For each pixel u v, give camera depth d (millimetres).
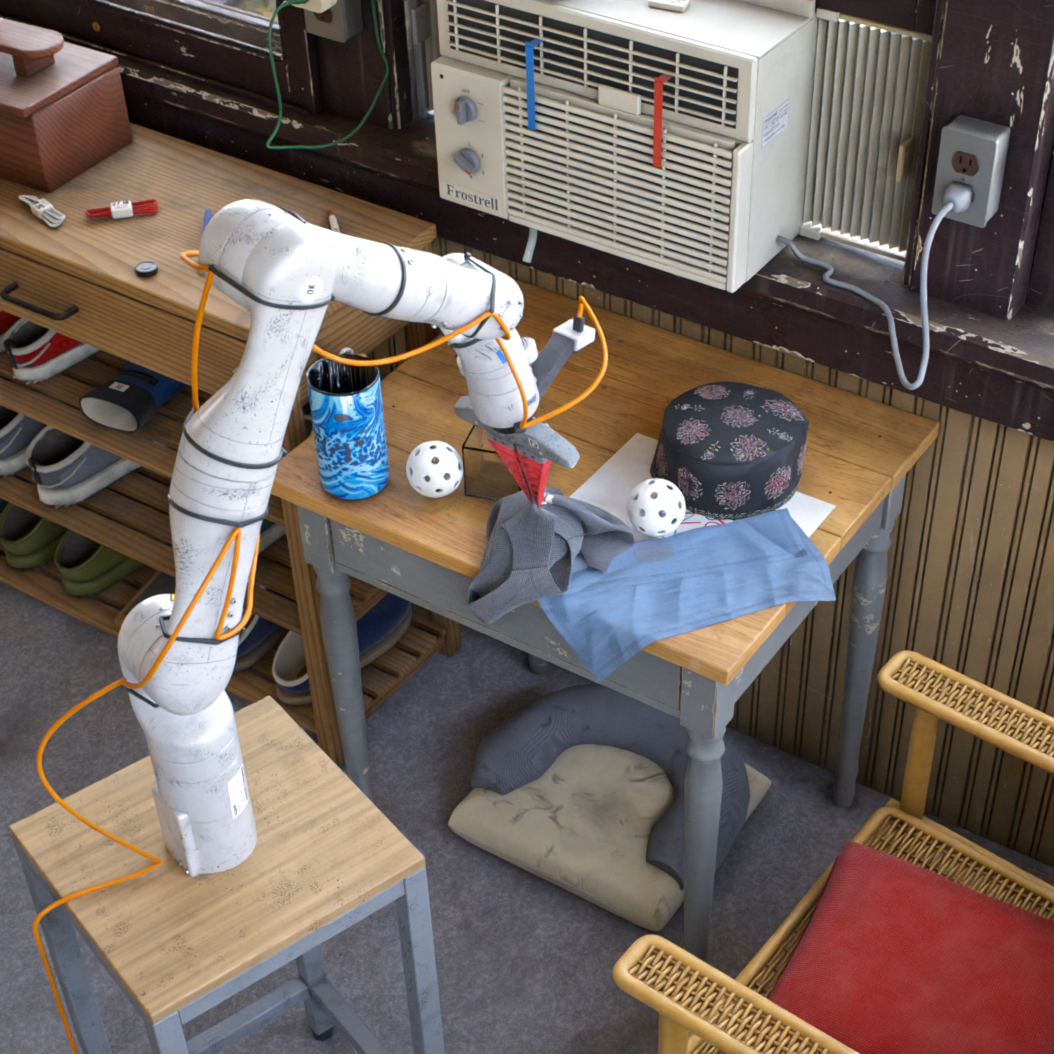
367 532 2308
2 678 3151
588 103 2320
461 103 2397
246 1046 2585
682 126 2269
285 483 2353
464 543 2263
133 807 2050
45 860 1991
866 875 2166
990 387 2366
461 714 3088
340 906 1946
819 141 2378
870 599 2626
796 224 2452
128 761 3003
